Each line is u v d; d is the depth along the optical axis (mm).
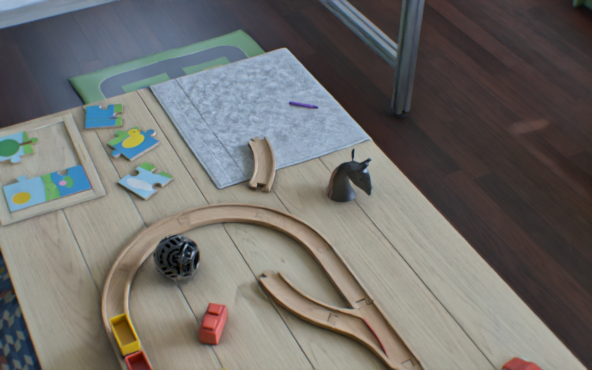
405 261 1466
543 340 1332
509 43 3017
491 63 2916
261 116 1783
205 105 1814
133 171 1648
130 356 1247
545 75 2860
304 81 1884
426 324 1357
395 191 1604
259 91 1854
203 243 1497
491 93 2778
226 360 1302
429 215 1553
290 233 1502
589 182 2435
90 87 2784
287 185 1617
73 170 1635
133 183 1612
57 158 1673
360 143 1717
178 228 1509
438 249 1486
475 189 2411
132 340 1293
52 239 1504
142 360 1264
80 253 1478
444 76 2854
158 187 1612
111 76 2834
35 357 1950
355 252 1480
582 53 2966
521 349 1319
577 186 2421
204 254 1476
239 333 1342
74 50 2977
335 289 1414
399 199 1587
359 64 2910
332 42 3020
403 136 2600
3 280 2137
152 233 1508
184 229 1516
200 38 3040
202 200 1584
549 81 2832
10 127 1757
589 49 2987
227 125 1760
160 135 1737
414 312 1376
